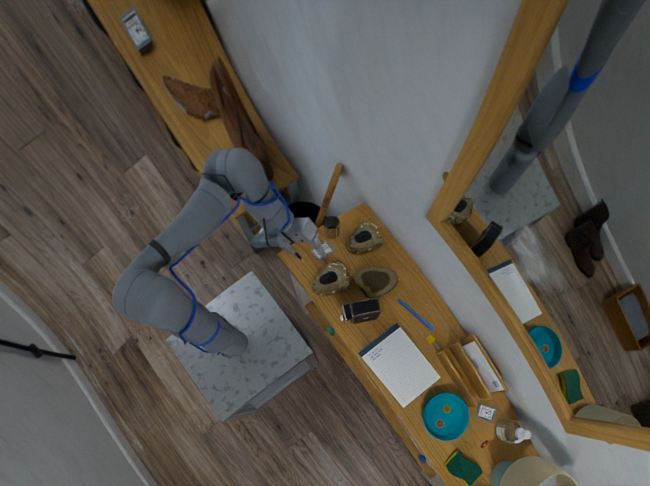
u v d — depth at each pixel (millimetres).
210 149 1151
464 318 1055
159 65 1101
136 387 1764
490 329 959
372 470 2001
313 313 1609
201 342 824
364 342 1094
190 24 1092
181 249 553
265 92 1029
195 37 1097
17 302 1539
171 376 1778
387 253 1036
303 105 864
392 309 1079
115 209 1535
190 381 1798
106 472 1516
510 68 378
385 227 1014
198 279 1676
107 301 1630
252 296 1188
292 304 1769
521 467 997
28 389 1277
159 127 1486
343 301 1060
